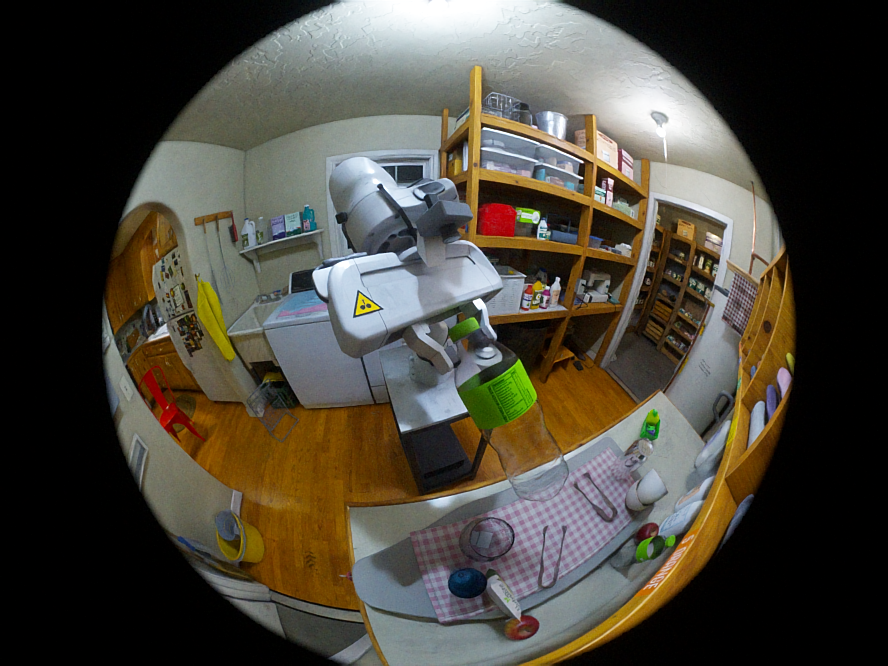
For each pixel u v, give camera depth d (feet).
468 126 2.650
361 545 0.968
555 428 5.061
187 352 3.087
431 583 0.646
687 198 2.372
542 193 4.577
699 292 5.182
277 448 3.908
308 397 4.882
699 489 0.537
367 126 3.833
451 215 0.484
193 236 1.928
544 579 0.594
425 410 2.268
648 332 8.907
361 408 5.535
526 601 0.468
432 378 2.566
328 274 0.513
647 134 1.836
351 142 3.997
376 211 0.593
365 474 3.905
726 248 1.608
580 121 2.884
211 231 2.555
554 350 5.881
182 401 3.581
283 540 1.955
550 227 5.678
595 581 0.514
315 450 4.175
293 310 3.998
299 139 3.357
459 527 1.013
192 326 2.897
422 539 0.926
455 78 2.139
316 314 3.916
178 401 3.450
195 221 1.830
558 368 7.210
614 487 1.078
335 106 2.618
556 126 2.710
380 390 5.356
